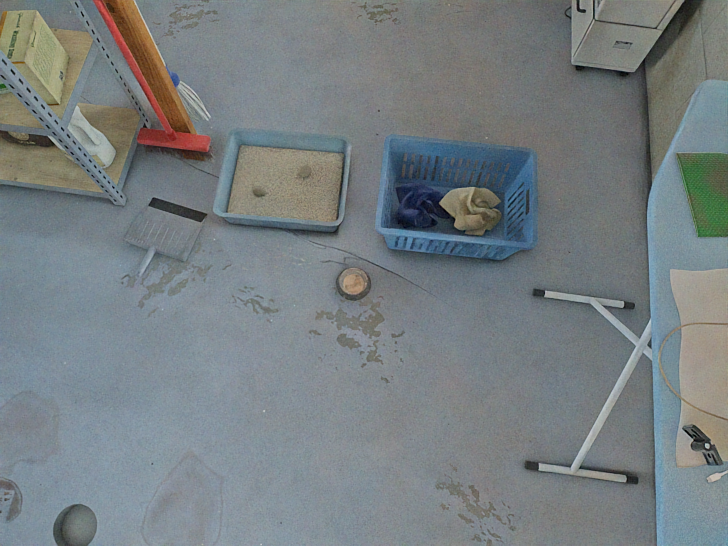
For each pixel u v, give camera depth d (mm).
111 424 1861
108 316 1991
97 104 2307
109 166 2091
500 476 1815
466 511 1777
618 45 2195
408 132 2270
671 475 993
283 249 2087
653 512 1779
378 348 1960
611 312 2012
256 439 1849
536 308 2015
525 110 2314
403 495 1793
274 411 1881
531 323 1996
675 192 1194
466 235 2109
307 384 1914
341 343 1963
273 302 2015
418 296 2027
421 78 2365
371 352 1953
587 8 2196
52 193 2161
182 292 2025
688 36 2048
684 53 2064
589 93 2348
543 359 1951
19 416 1866
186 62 2386
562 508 1782
